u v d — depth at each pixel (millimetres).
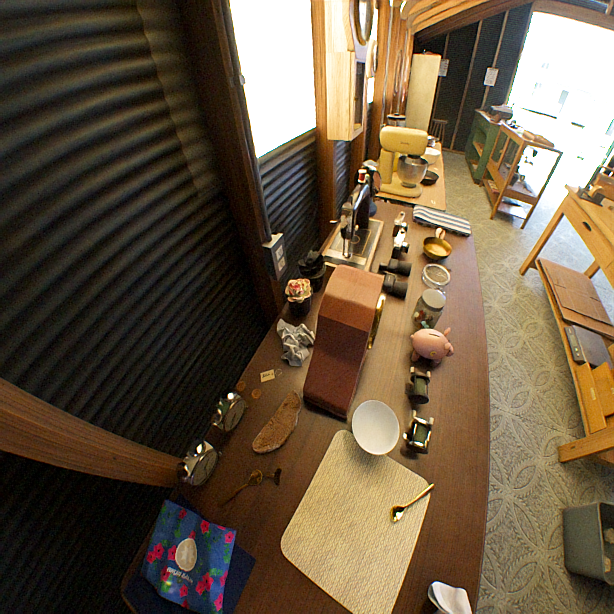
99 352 342
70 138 221
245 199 527
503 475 936
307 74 695
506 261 1980
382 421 526
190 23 286
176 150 384
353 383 509
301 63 644
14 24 120
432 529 385
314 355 546
